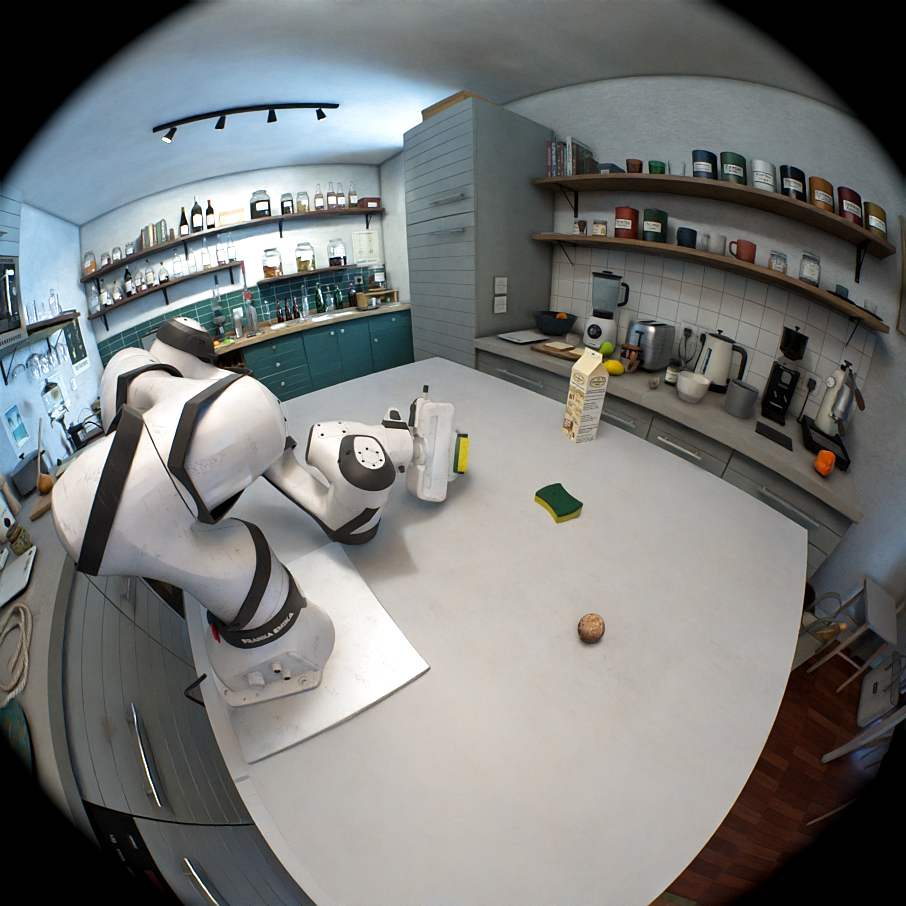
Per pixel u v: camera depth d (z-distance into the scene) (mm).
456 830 194
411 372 1385
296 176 1904
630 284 1271
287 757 256
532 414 1021
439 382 1270
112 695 277
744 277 821
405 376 1344
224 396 222
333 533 483
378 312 2575
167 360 348
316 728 292
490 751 286
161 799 168
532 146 1079
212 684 322
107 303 1328
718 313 991
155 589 756
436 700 348
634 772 228
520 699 345
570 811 202
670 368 972
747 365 971
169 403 197
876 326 326
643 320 1130
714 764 194
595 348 1381
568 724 306
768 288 753
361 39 439
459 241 1280
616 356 1284
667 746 246
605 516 628
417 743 296
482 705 341
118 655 385
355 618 442
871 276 303
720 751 207
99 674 278
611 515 630
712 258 774
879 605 394
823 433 640
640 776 221
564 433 912
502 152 1025
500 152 1021
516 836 182
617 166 896
